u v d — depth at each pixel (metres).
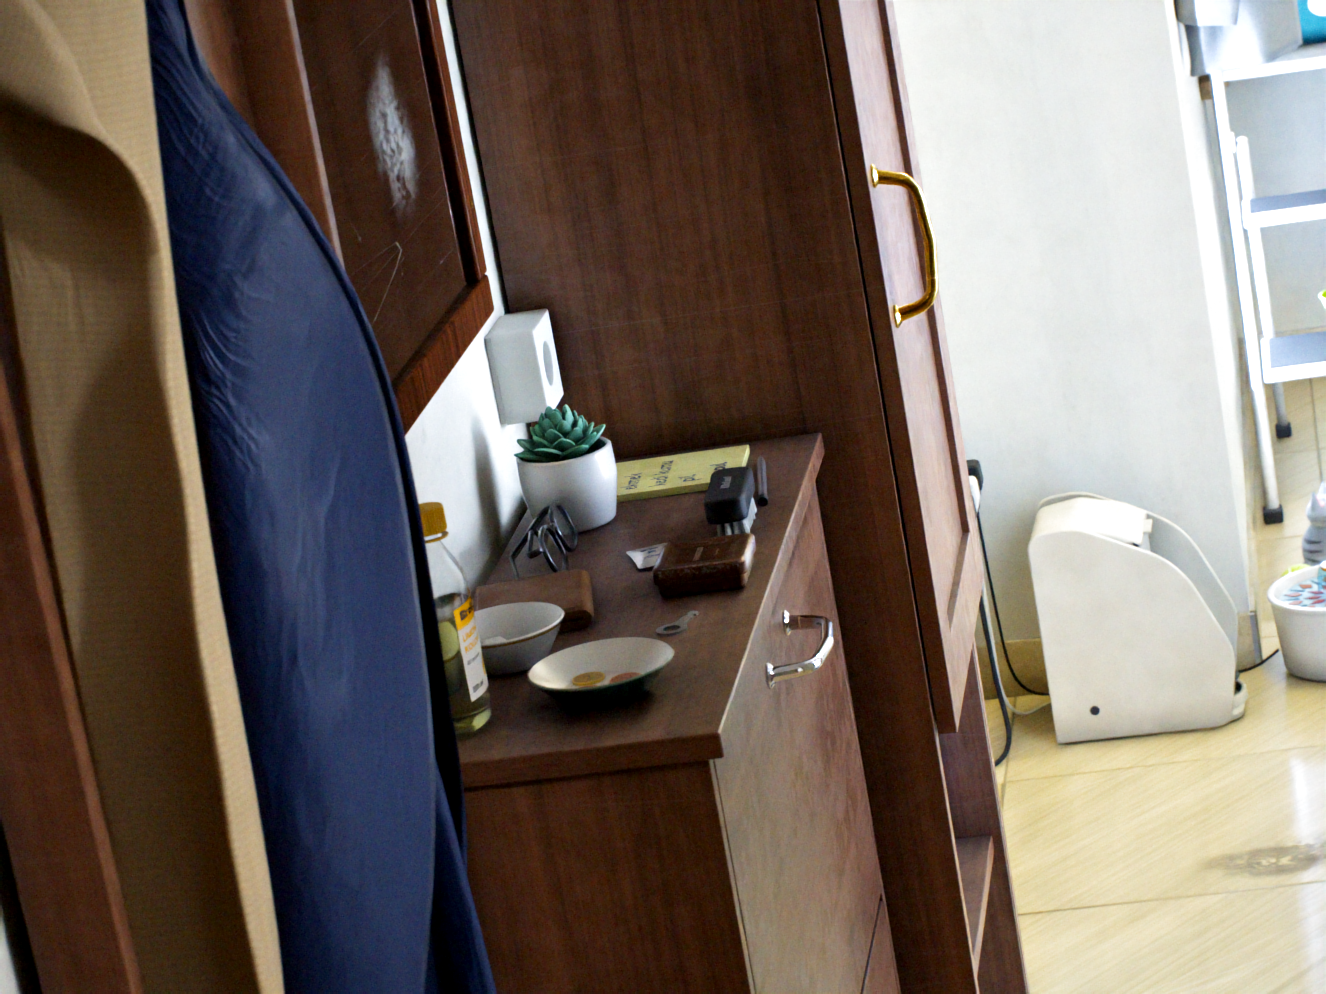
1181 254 5.123
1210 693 5.049
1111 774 4.976
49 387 1.977
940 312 3.783
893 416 3.373
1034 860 4.739
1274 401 6.282
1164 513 5.232
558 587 3.006
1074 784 4.965
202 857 2.037
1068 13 5.050
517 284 3.384
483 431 3.252
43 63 1.920
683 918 2.716
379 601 2.228
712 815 2.690
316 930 2.216
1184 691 5.055
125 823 2.044
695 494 3.261
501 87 3.334
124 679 2.019
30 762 1.946
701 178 3.332
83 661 2.020
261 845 2.101
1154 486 5.222
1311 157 6.563
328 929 2.216
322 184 2.568
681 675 2.799
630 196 3.346
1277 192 6.589
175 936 2.060
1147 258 5.131
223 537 2.181
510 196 3.362
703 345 3.376
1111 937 4.469
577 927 2.730
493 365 3.305
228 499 2.175
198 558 2.036
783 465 3.300
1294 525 5.854
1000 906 3.966
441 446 3.093
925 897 3.500
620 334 3.384
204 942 2.057
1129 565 5.017
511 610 2.932
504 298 3.403
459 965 2.348
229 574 2.184
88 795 1.948
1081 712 5.089
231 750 2.071
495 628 2.929
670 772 2.685
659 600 2.987
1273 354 5.946
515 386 3.307
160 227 1.925
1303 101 6.536
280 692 2.189
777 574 3.021
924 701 3.444
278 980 2.130
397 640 2.239
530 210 3.363
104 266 1.949
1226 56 5.503
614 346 3.388
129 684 2.019
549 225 3.364
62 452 1.986
